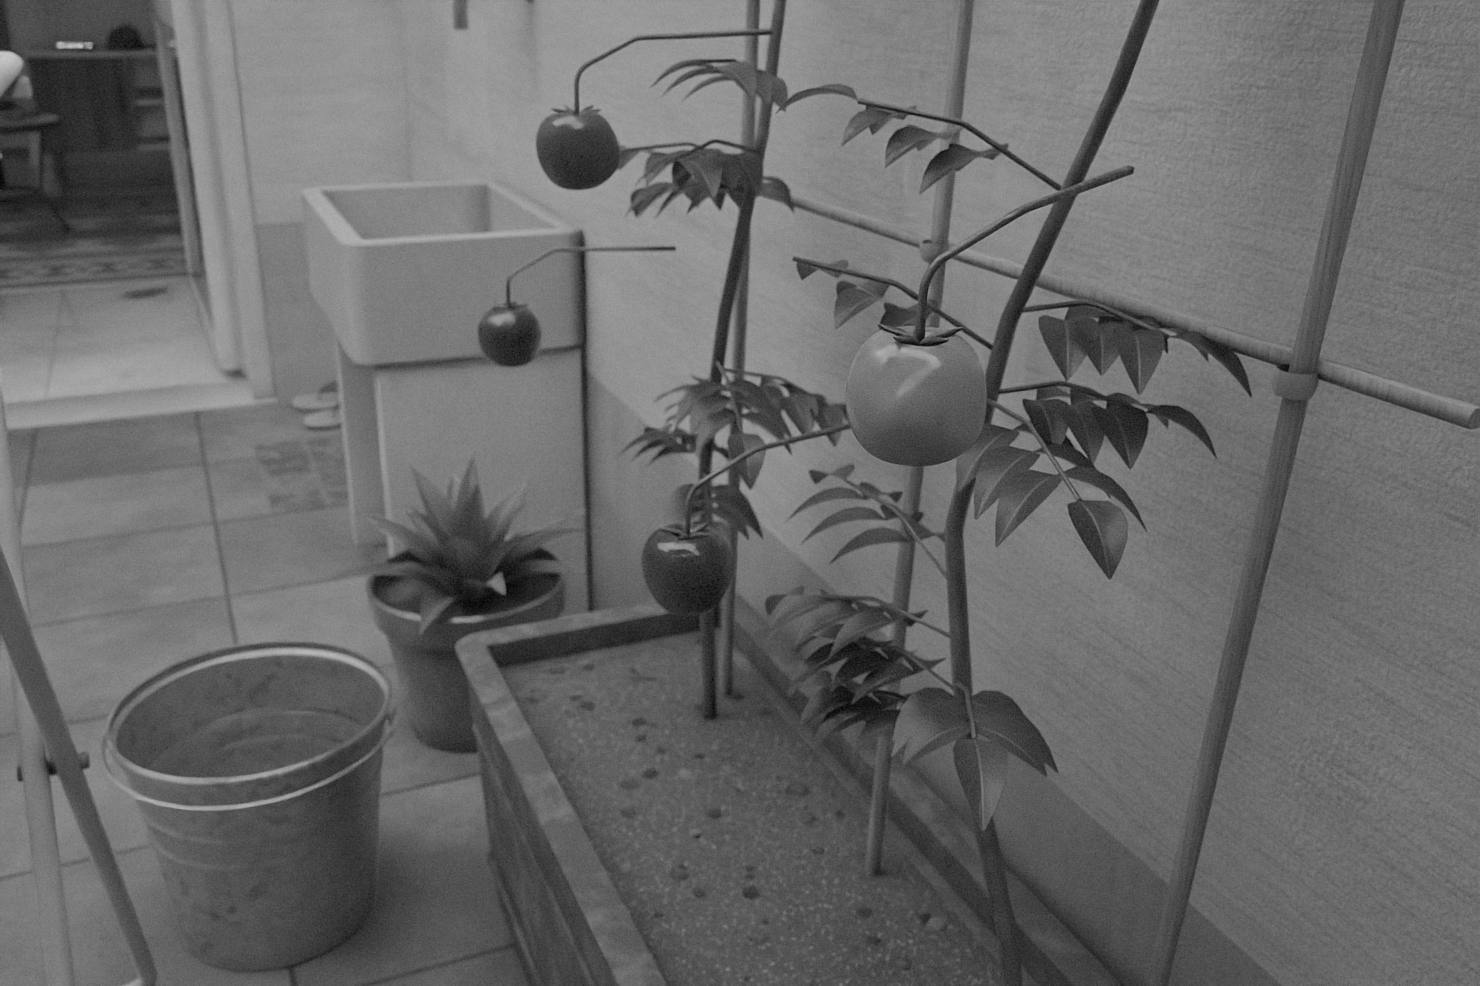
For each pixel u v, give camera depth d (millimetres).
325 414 2979
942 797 1130
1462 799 649
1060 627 939
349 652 1473
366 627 2064
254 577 2223
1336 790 723
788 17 1199
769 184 1050
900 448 494
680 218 1513
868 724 813
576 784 1152
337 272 1814
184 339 3596
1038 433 673
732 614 1269
